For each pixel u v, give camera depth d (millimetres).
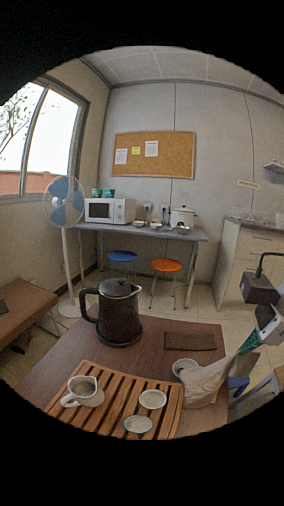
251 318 1273
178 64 930
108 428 141
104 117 1704
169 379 356
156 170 1765
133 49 638
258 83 787
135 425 160
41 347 812
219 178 1640
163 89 1425
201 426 160
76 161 1550
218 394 272
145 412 208
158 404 230
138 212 1959
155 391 259
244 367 235
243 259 1276
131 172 1834
